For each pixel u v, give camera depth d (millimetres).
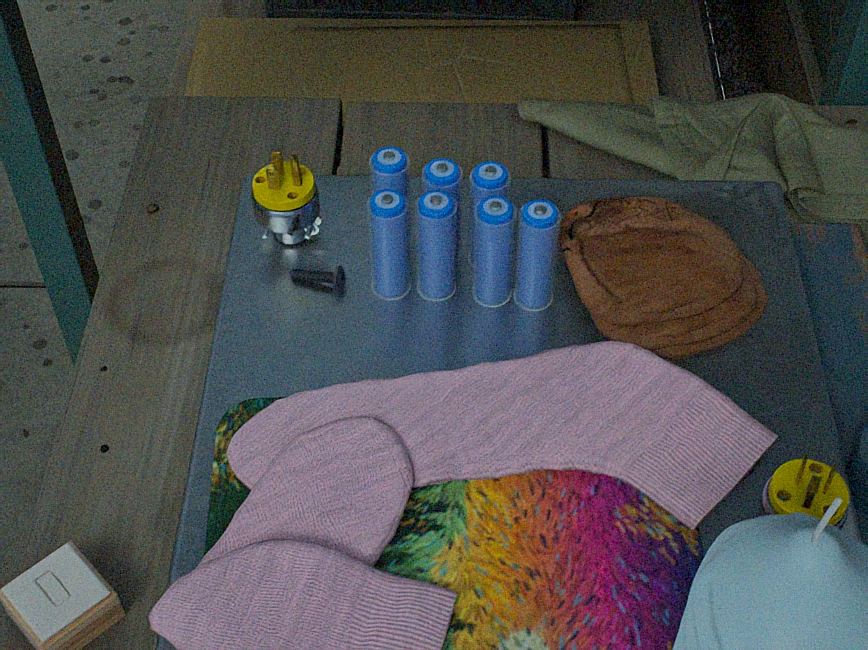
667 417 628
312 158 902
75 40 2028
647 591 576
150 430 743
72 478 721
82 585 646
